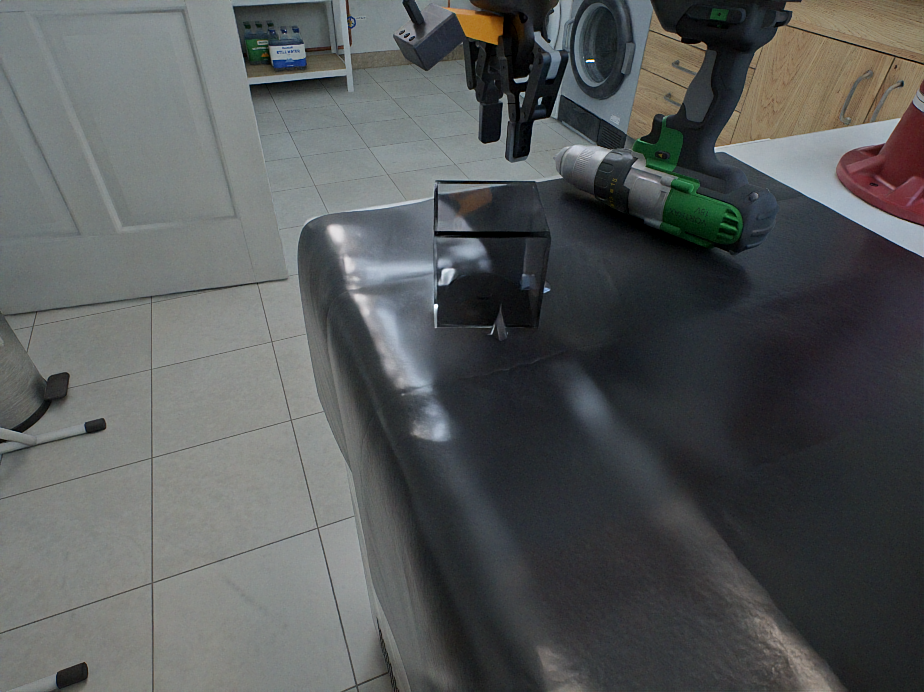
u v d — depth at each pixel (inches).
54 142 58.61
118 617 42.52
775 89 73.18
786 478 12.58
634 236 20.50
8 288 66.94
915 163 22.11
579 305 17.30
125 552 46.43
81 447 54.42
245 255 72.19
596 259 19.26
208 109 60.69
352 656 40.76
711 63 17.43
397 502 12.77
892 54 59.86
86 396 59.45
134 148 61.07
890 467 12.86
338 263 18.54
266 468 52.97
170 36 55.57
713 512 11.79
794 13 68.56
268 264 73.83
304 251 20.38
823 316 17.08
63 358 63.77
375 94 134.81
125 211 65.12
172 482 51.62
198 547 46.88
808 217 21.83
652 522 11.69
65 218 63.99
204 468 52.84
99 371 62.31
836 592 10.66
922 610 10.43
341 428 21.73
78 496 50.33
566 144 113.65
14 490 50.68
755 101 76.29
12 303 68.21
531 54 18.69
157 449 54.41
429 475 12.34
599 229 20.79
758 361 15.50
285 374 62.48
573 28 106.63
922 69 57.66
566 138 116.06
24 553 46.20
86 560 45.85
